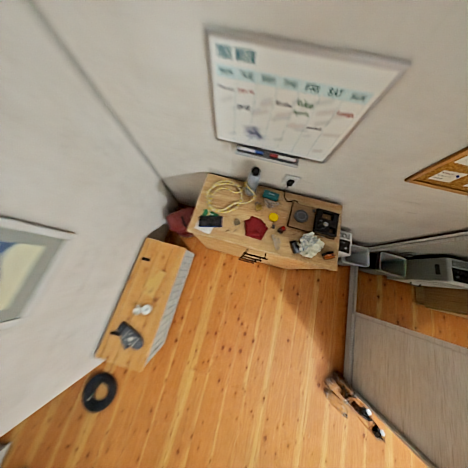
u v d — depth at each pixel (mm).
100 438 1308
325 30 363
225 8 371
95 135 725
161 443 1303
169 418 1347
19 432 1315
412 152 573
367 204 927
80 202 739
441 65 366
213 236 911
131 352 1093
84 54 552
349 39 366
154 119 745
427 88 408
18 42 453
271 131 630
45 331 738
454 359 834
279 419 1351
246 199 976
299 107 520
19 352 658
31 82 496
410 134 519
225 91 534
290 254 886
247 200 974
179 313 1567
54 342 795
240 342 1504
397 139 544
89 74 617
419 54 360
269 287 1640
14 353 642
